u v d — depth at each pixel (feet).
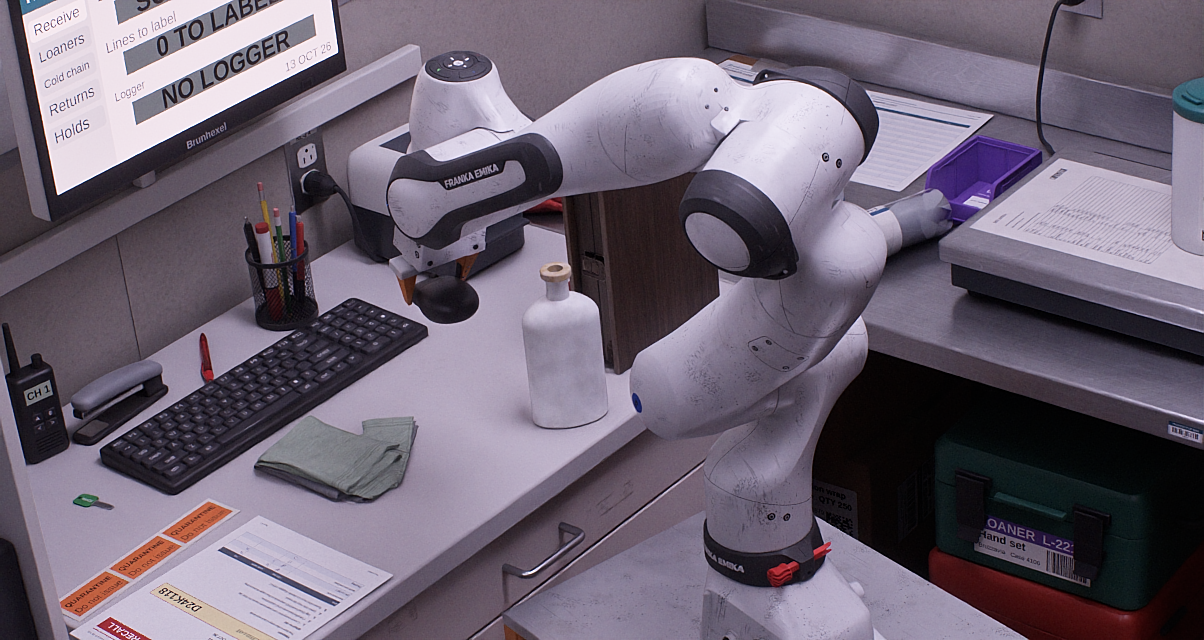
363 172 10.345
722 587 8.166
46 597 7.846
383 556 8.489
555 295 8.932
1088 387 9.211
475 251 8.513
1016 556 9.977
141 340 10.019
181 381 9.728
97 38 8.792
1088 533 9.624
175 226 10.018
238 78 9.415
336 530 8.662
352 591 8.297
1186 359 9.323
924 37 11.648
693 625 8.490
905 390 11.671
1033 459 9.810
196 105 9.274
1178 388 9.138
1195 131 9.257
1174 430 9.011
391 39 10.775
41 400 9.157
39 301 9.525
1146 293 9.272
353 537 8.613
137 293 9.935
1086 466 9.726
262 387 9.482
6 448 7.561
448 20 11.043
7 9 8.457
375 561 8.465
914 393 11.743
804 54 12.128
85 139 8.870
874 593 8.561
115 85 8.920
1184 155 9.352
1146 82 11.078
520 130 7.435
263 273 9.913
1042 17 11.304
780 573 7.977
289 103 10.369
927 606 8.461
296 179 10.507
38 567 7.786
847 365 7.884
